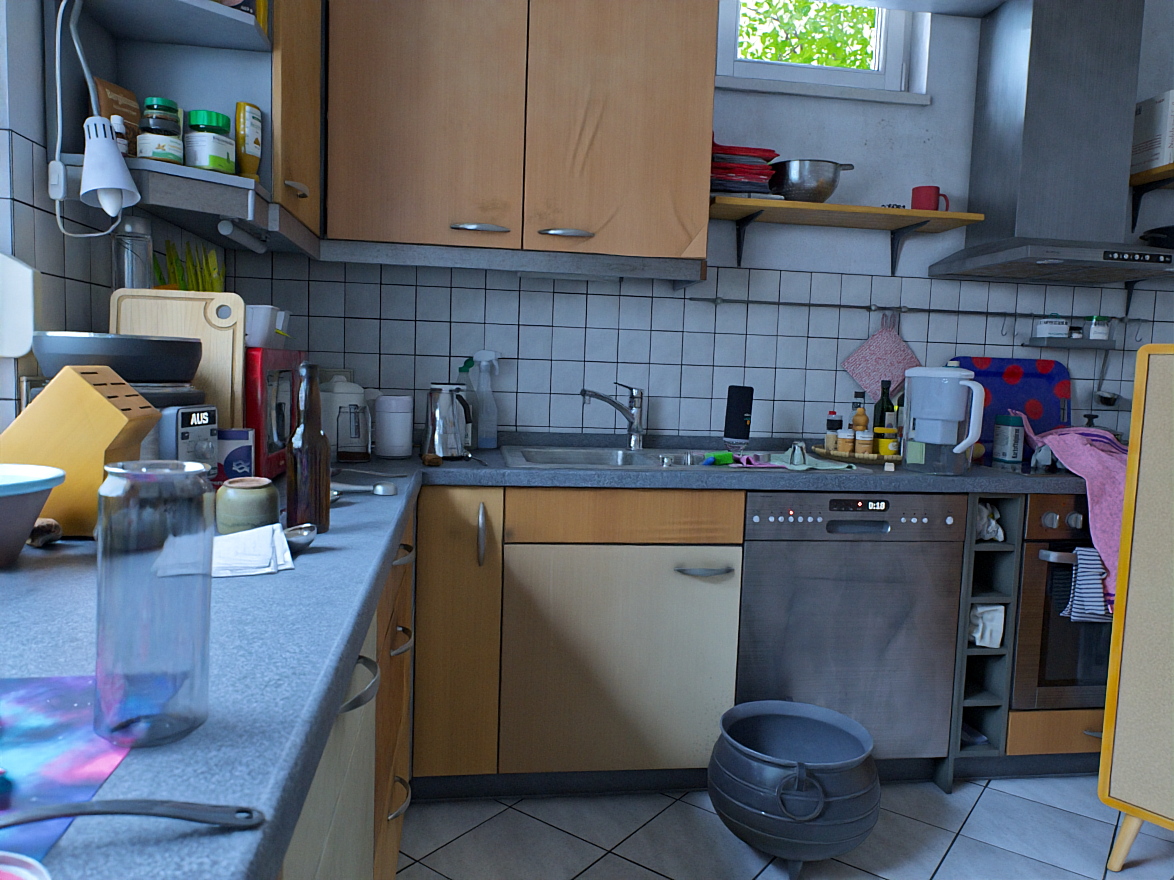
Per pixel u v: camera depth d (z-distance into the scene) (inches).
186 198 57.69
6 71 50.23
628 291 102.20
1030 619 88.71
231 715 22.59
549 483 79.27
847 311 106.50
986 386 109.81
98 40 60.35
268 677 25.36
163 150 56.55
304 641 28.71
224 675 25.40
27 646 27.30
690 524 82.39
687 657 83.60
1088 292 111.06
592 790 86.29
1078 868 76.36
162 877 15.49
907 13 108.78
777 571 84.16
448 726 80.74
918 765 91.44
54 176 53.14
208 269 66.96
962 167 107.18
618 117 87.81
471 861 74.22
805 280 105.30
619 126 87.91
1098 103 98.13
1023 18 97.48
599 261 89.05
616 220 88.62
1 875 13.36
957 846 79.29
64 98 55.50
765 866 75.07
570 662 81.90
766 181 103.68
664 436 104.06
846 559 85.12
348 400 83.43
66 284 57.76
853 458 94.78
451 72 85.02
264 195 63.97
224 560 38.29
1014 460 101.46
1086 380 112.14
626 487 80.47
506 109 86.13
